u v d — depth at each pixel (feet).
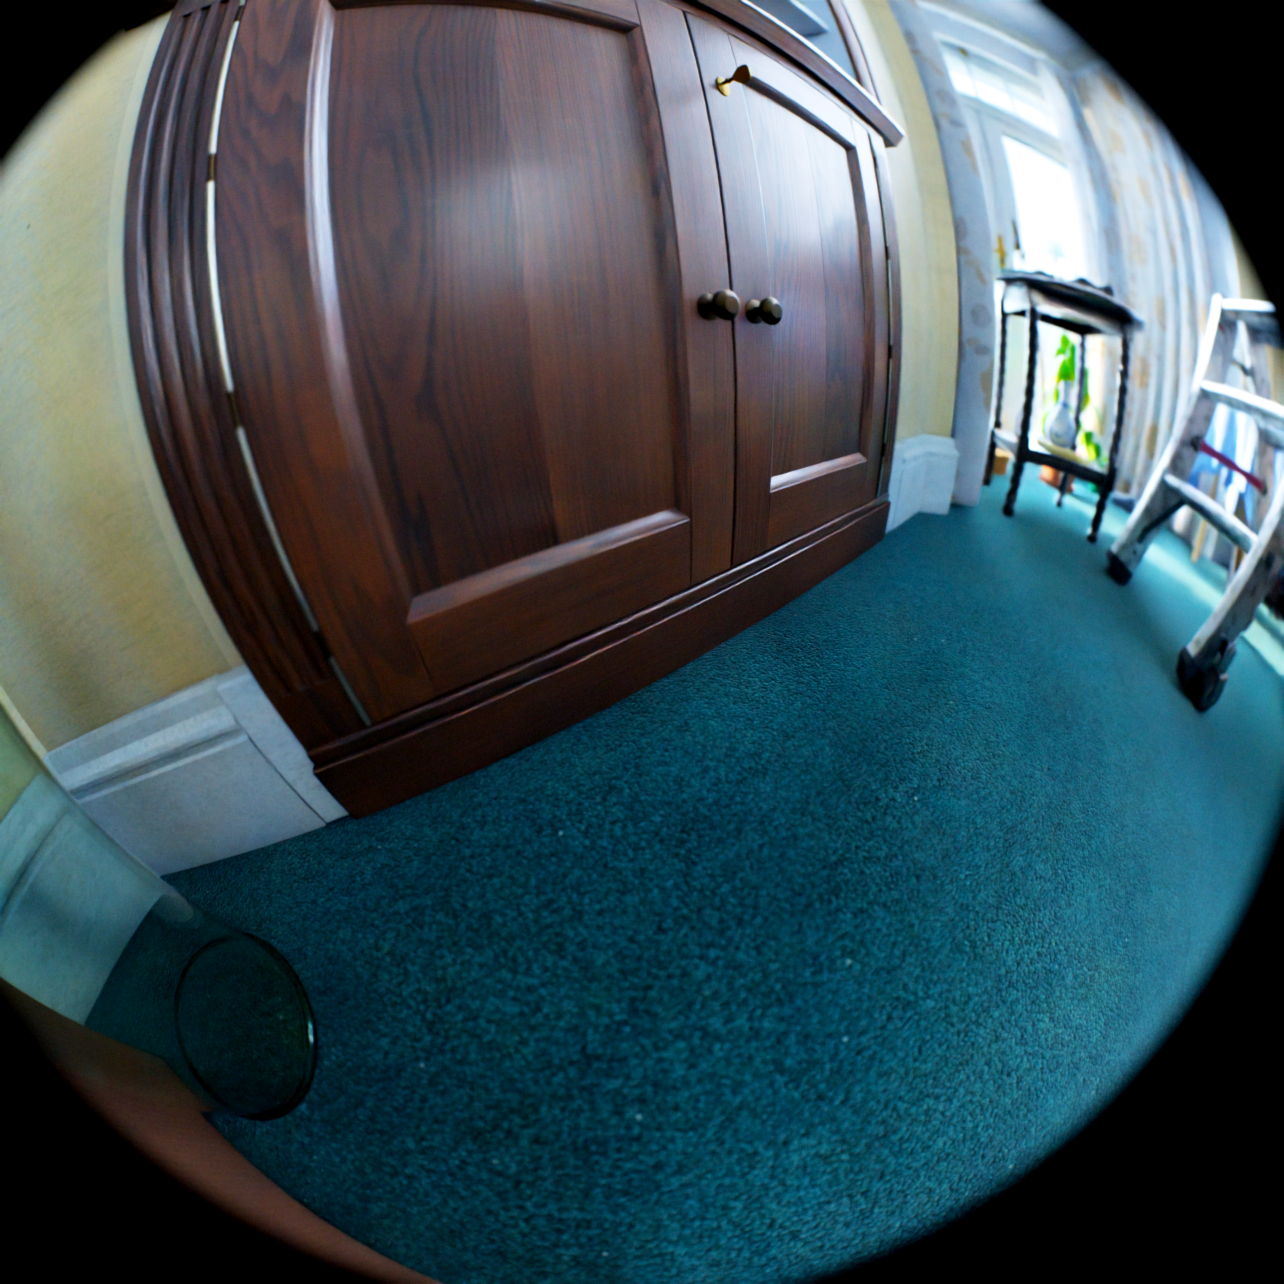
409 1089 0.380
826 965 0.594
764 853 0.900
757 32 0.501
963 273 1.736
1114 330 1.022
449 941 0.752
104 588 0.518
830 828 0.914
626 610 1.334
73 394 0.326
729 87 0.658
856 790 0.994
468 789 1.180
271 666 0.806
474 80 0.456
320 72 0.264
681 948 0.718
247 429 0.596
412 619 0.968
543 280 0.816
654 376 1.082
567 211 0.753
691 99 0.654
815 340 1.365
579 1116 0.364
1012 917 0.469
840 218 1.167
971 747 0.980
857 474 1.849
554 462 1.040
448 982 0.653
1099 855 0.420
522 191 0.680
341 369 0.675
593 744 1.309
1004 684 1.147
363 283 0.626
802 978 0.585
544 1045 0.525
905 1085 0.243
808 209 1.072
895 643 1.501
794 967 0.615
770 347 1.207
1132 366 1.939
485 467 0.952
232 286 0.452
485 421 0.904
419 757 1.100
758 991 0.585
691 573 1.430
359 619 0.886
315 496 0.731
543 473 1.038
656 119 0.668
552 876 0.921
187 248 0.352
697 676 1.529
